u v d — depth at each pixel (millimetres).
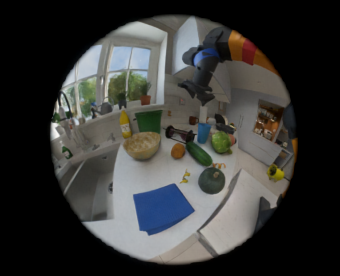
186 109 665
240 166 927
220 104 1236
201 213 57
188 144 232
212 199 80
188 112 701
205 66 68
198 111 799
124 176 126
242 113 1215
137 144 250
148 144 268
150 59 294
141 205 65
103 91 219
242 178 146
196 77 111
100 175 212
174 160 210
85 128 135
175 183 133
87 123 140
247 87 579
